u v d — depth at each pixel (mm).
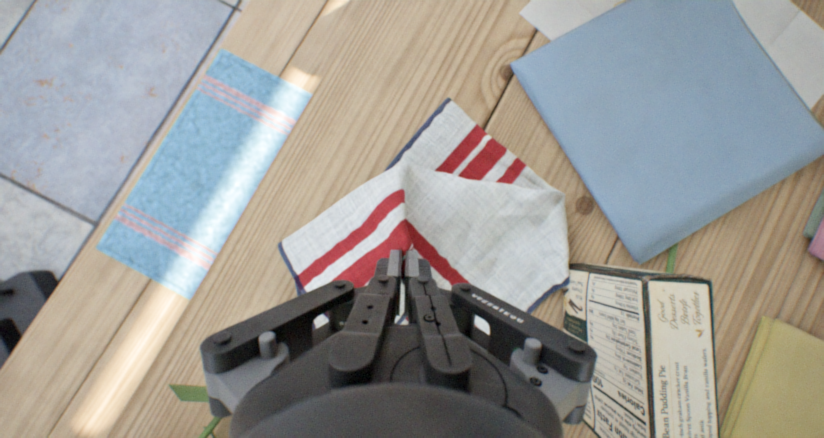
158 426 231
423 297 116
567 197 251
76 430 501
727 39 258
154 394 233
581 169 245
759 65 256
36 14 1023
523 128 254
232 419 75
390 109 253
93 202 983
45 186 982
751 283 249
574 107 251
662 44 256
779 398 238
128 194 531
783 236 252
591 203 251
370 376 81
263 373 94
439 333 95
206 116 539
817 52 264
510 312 117
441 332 96
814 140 249
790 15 266
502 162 243
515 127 254
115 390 507
